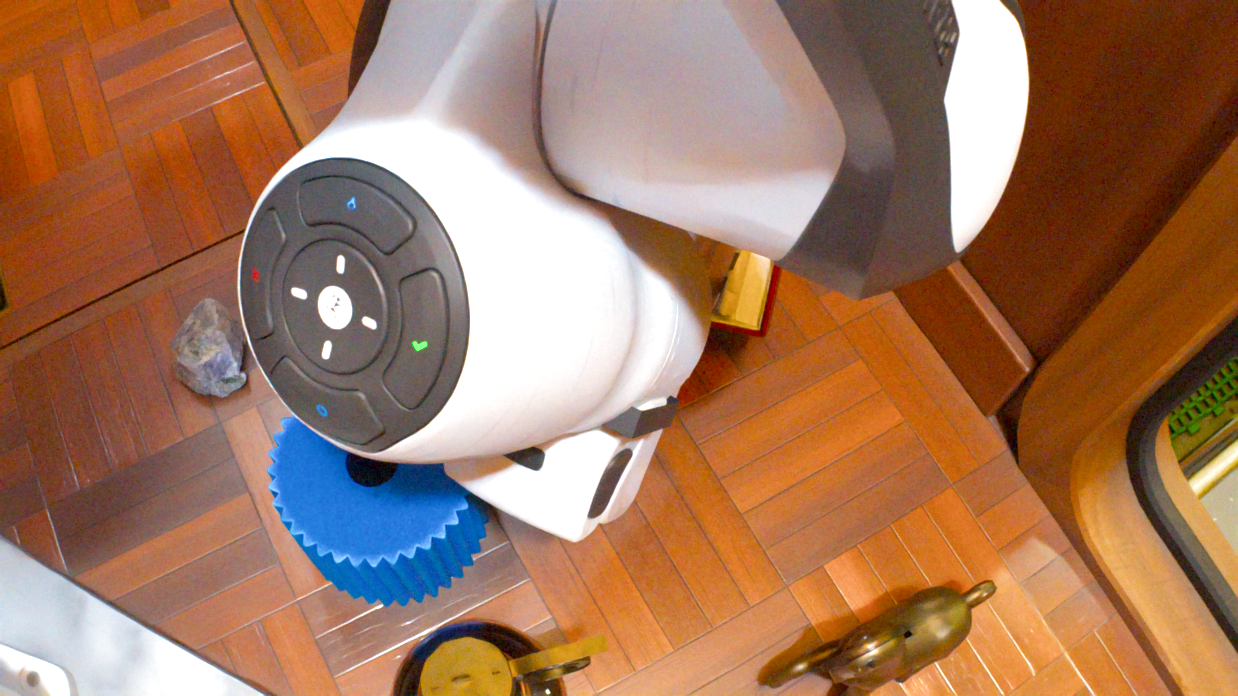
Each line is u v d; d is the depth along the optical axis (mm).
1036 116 477
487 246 230
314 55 716
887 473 594
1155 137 413
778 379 618
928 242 239
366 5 284
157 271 630
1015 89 235
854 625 552
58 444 570
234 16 733
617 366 298
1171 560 561
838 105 191
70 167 662
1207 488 833
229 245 639
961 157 225
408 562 487
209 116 687
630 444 386
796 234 249
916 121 198
